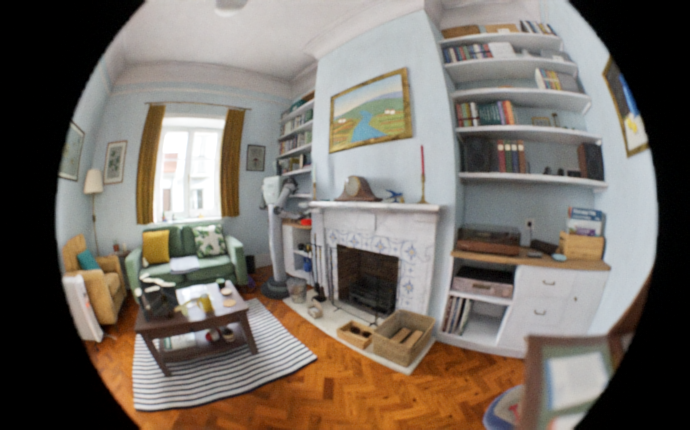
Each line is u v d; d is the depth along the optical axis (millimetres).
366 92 1539
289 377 900
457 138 1250
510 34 654
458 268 1353
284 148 2882
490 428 330
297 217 2065
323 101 1935
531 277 793
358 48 1543
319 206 1797
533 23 439
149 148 1328
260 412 564
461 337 1109
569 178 669
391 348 1037
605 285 350
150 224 1512
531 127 814
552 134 744
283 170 2920
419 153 1304
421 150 1183
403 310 1397
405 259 1432
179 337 776
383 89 1422
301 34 1584
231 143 2341
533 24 446
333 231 1931
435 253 1283
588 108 437
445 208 1165
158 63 924
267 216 3005
